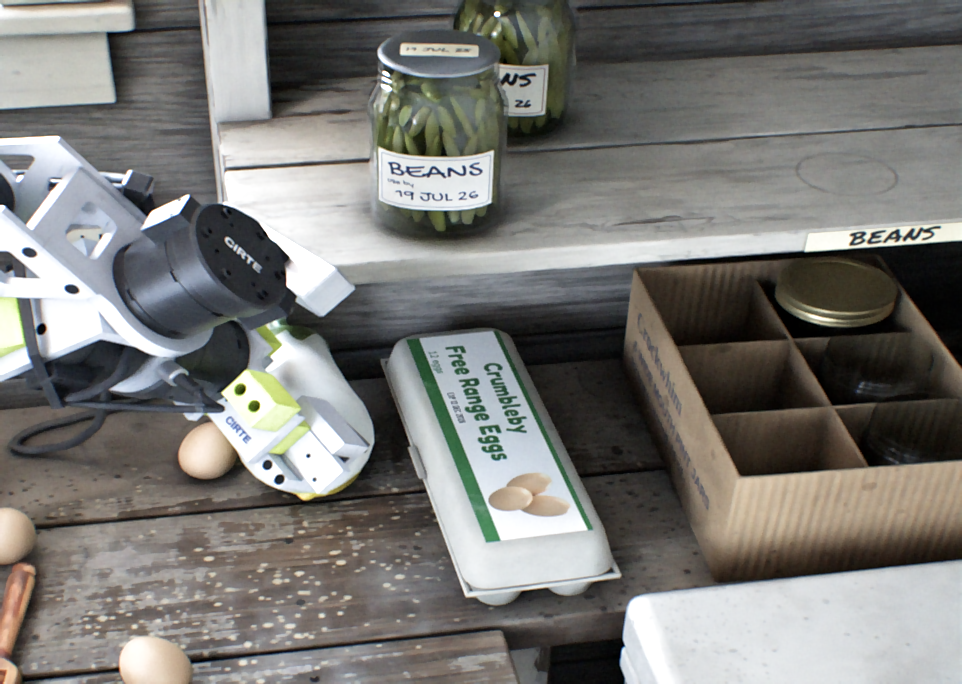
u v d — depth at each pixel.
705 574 1.181
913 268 1.439
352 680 1.087
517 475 1.169
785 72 1.189
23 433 1.289
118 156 1.212
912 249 1.423
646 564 1.189
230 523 1.215
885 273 1.315
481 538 1.113
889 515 1.147
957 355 1.423
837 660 1.037
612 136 1.098
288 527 1.213
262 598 1.150
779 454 1.225
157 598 1.147
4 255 1.257
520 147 1.082
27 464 1.267
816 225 1.005
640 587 1.168
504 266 0.976
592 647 1.749
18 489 1.242
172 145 1.214
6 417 1.316
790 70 1.192
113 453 1.281
